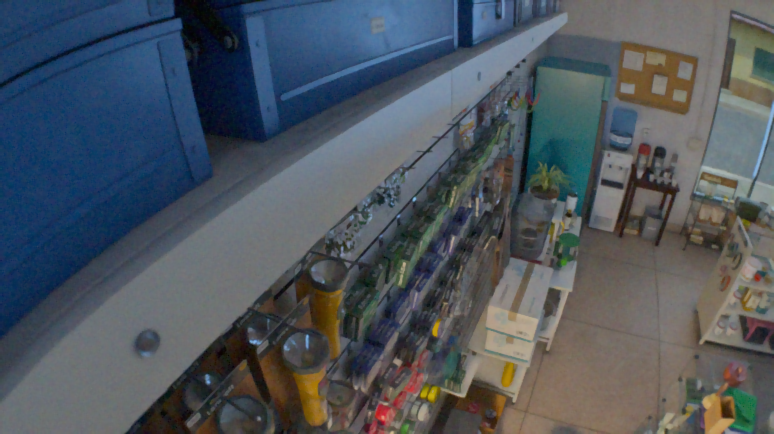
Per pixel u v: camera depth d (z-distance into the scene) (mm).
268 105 236
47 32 96
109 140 140
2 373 82
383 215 1011
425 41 417
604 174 3854
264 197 197
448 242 1350
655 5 2898
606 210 3946
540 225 2584
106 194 143
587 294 3295
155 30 144
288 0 222
